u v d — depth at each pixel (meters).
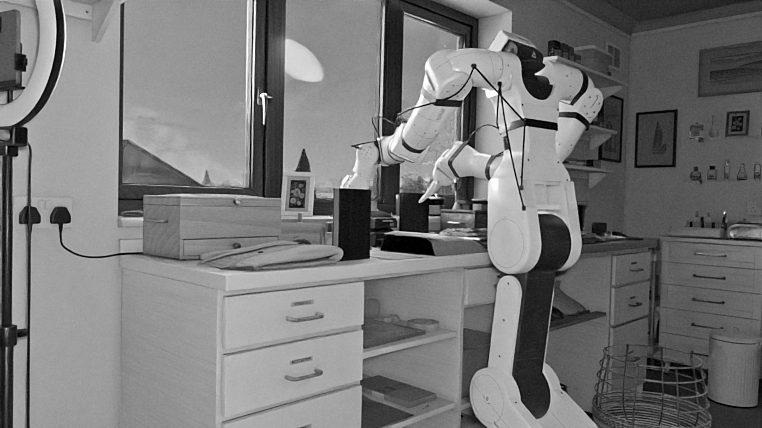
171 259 1.666
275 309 1.487
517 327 1.560
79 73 1.678
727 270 3.558
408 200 2.334
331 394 1.632
